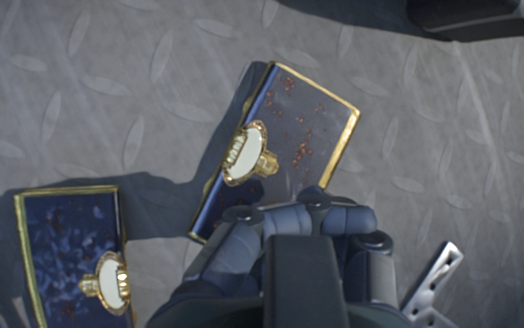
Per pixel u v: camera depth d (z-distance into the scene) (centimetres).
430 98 26.0
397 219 26.3
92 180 21.2
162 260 22.6
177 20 21.4
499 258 29.5
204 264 12.7
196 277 12.3
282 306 7.4
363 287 13.3
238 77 22.7
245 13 22.4
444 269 27.4
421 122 26.0
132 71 21.1
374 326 9.1
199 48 21.9
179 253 22.8
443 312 28.5
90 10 20.1
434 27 23.8
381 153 25.5
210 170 22.8
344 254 16.5
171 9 21.3
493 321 30.4
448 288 28.3
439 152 26.7
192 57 21.9
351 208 16.5
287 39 23.1
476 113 27.2
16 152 19.9
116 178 21.5
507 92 28.0
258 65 22.9
